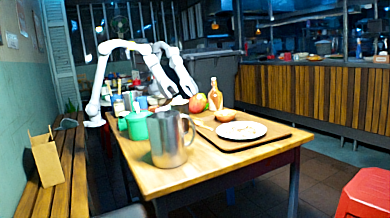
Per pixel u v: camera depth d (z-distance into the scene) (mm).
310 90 2425
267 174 1947
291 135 875
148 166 746
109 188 1976
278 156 849
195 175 662
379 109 1799
